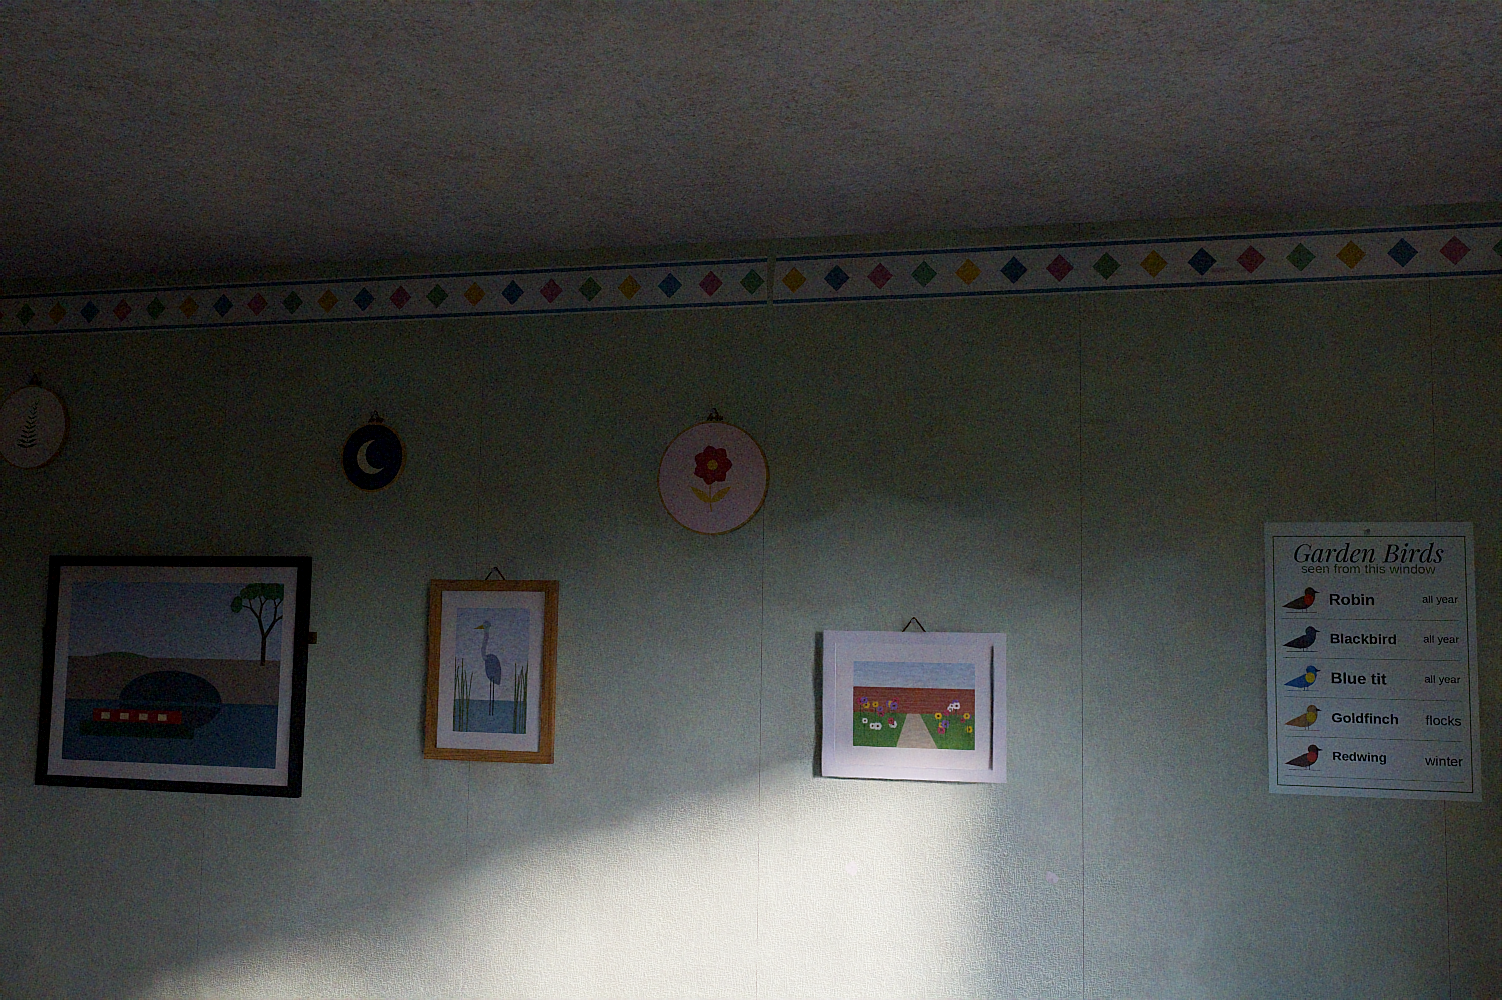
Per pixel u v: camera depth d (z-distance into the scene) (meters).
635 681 2.318
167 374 2.591
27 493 2.640
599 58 1.604
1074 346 2.198
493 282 2.449
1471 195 2.046
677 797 2.282
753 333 2.327
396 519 2.451
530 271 2.434
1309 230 2.130
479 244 2.398
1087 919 2.112
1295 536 2.089
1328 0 1.428
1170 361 2.161
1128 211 2.151
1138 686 2.126
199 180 2.073
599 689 2.331
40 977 2.534
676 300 2.364
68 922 2.531
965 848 2.165
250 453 2.533
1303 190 2.036
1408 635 2.039
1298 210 2.132
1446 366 2.065
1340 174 1.963
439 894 2.365
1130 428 2.166
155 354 2.601
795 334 2.309
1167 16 1.471
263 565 2.486
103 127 1.856
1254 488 2.113
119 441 2.602
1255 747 2.078
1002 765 2.147
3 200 2.189
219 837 2.474
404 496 2.451
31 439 2.637
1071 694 2.149
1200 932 2.072
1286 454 2.107
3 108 1.793
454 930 2.352
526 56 1.602
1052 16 1.476
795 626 2.262
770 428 2.304
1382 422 2.079
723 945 2.240
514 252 2.445
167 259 2.531
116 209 2.227
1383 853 2.023
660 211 2.190
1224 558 2.114
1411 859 2.013
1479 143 1.832
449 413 2.446
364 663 2.439
